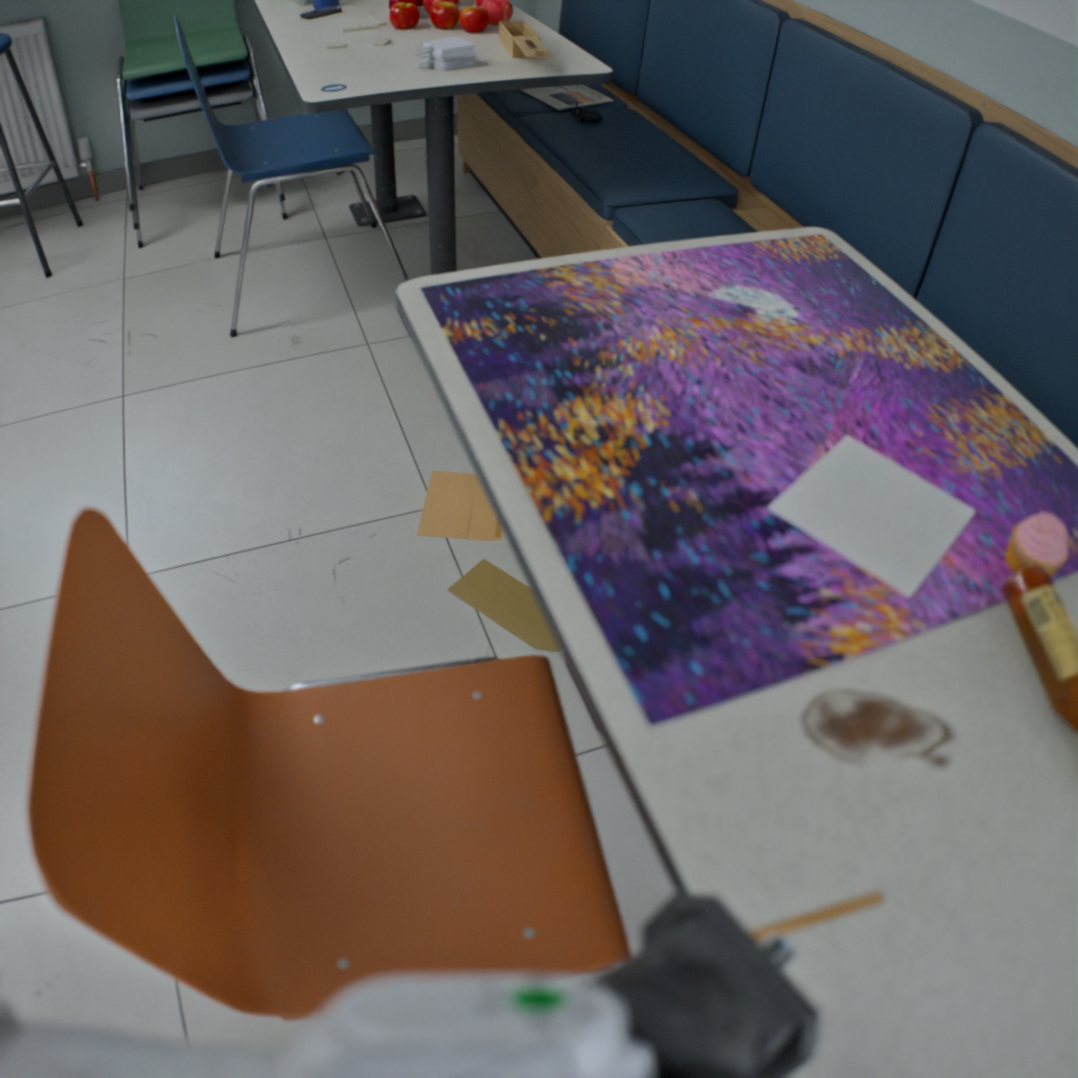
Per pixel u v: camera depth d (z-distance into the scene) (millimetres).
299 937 850
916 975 554
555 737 1028
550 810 960
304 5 2332
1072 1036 513
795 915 590
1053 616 710
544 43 2021
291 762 995
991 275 1434
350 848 928
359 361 2302
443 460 2035
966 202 1447
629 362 1042
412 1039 284
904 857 619
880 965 560
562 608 785
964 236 1472
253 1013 772
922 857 618
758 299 1158
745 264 1226
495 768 997
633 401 989
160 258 2710
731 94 2044
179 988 1197
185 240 2795
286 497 1940
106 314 2474
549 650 1666
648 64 2372
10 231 2904
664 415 974
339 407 2165
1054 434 988
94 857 612
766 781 667
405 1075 279
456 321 1095
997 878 603
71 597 699
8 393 2205
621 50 2496
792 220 2052
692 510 870
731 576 811
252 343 2359
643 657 745
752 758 681
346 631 1688
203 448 2051
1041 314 1348
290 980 815
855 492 893
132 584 833
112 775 687
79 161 2974
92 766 657
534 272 1186
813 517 865
